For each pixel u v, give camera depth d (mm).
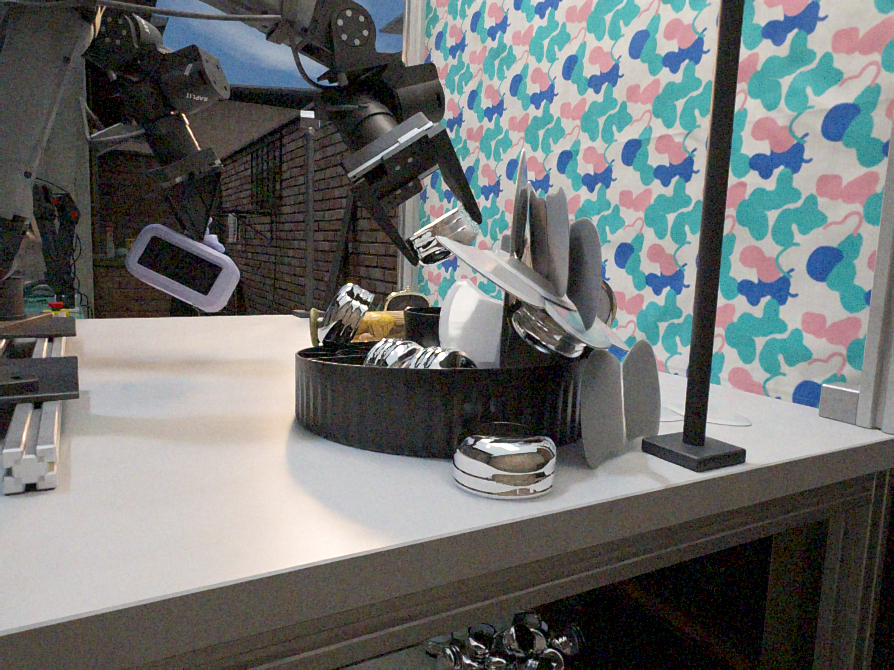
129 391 708
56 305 1984
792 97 758
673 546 509
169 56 802
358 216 4011
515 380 523
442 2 1450
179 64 802
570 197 1100
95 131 8287
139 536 369
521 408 530
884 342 651
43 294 2949
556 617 1799
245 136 9153
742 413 707
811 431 644
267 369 854
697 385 533
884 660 1167
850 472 603
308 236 1439
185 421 600
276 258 5847
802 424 670
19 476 420
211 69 816
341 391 542
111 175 7697
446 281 1476
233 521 392
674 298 917
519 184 545
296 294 5326
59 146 3674
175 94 807
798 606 966
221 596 322
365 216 3914
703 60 862
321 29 663
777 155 777
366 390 528
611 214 1018
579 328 512
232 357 931
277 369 856
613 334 590
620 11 988
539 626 1637
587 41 1052
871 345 655
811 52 738
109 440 538
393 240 660
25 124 559
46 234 2383
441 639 1616
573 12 1079
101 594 308
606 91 1019
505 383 520
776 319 785
